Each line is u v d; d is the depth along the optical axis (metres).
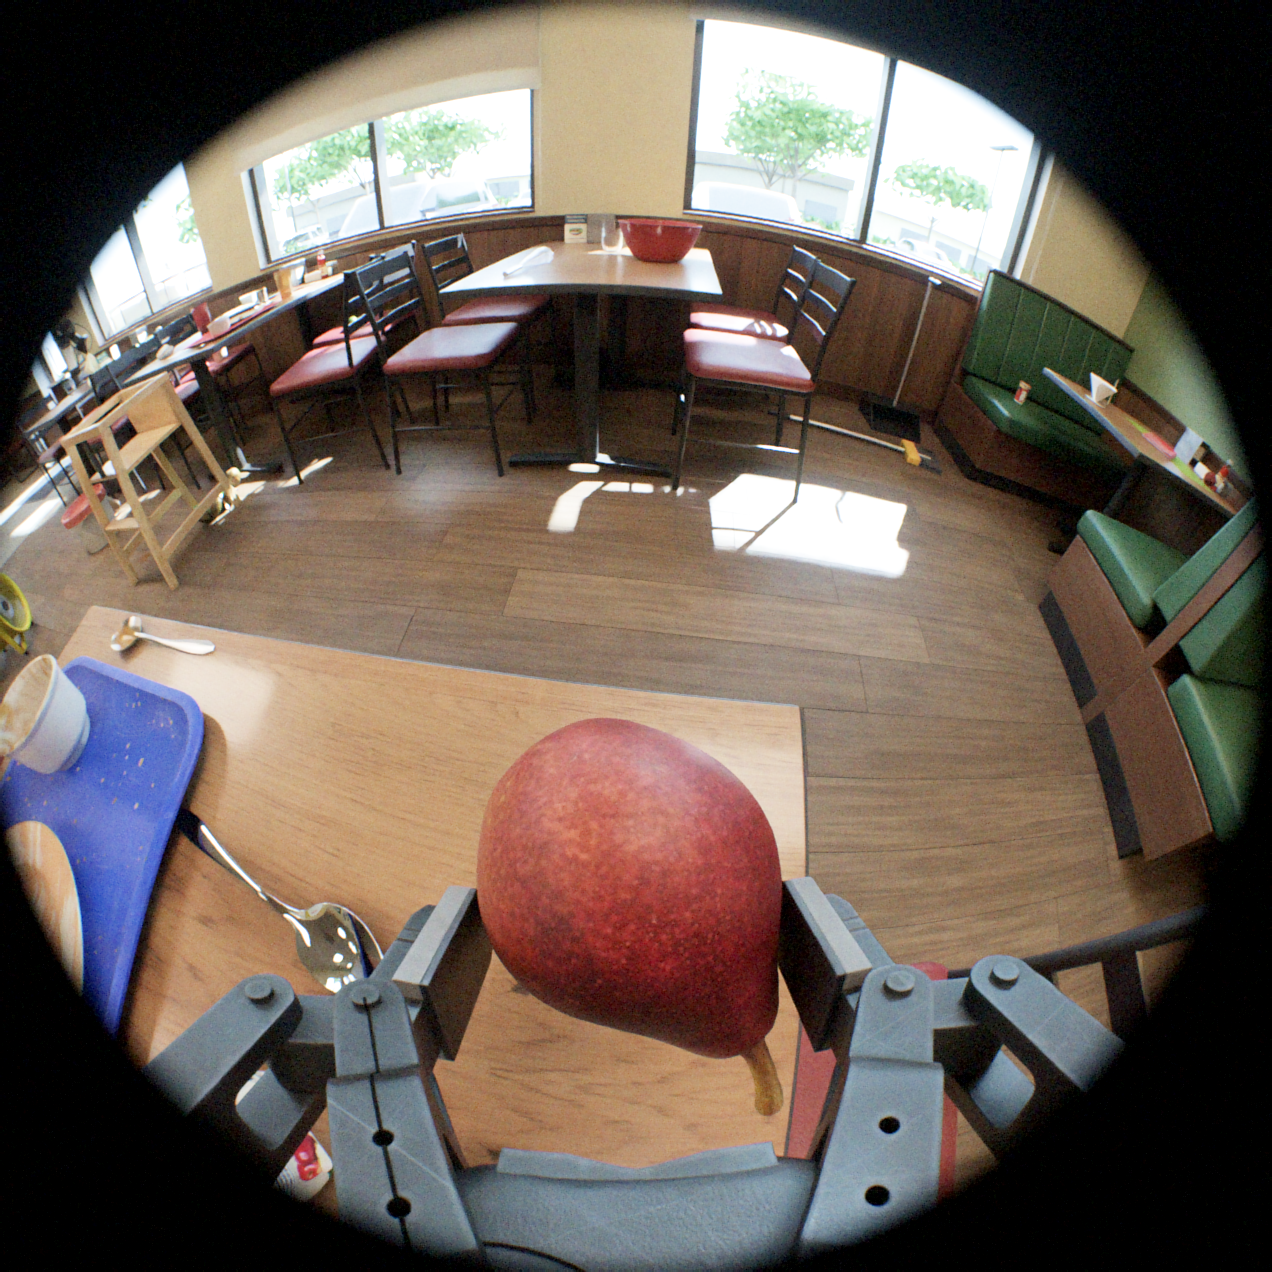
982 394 1.703
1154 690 0.799
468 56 0.956
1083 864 0.820
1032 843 0.884
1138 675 0.871
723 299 1.987
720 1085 0.161
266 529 1.536
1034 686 1.191
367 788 0.253
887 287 1.732
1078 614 1.174
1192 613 0.669
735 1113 0.151
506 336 1.456
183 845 0.209
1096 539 1.077
